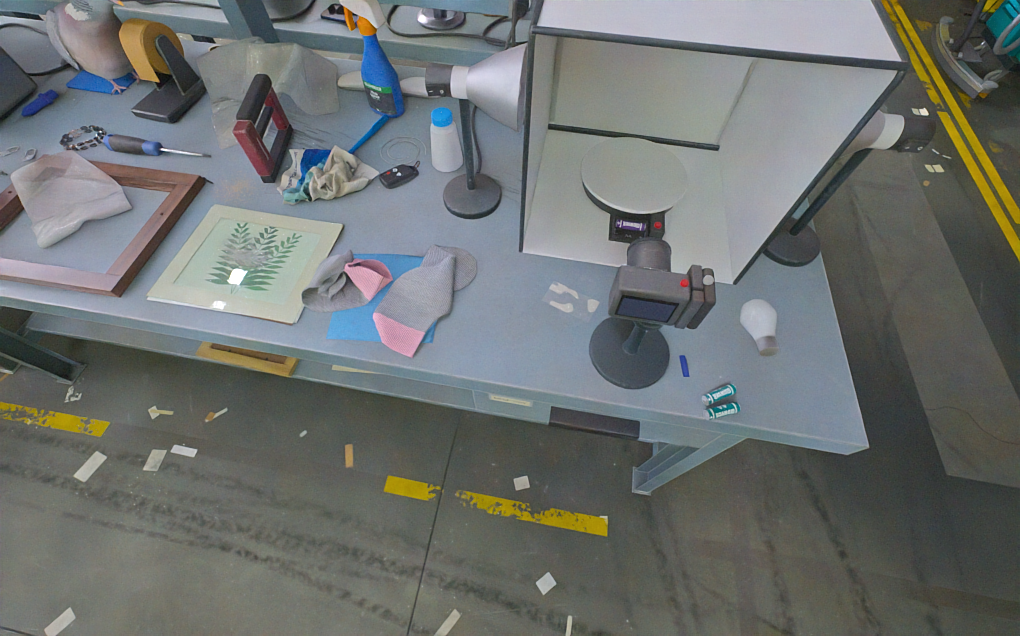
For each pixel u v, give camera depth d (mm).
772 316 686
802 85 588
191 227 768
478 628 1200
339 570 1268
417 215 788
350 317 676
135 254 710
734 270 715
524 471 1420
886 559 1301
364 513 1348
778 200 604
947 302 1779
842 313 1747
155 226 742
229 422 1490
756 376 633
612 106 858
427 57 1114
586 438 1478
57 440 1453
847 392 621
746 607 1233
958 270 1864
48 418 1490
